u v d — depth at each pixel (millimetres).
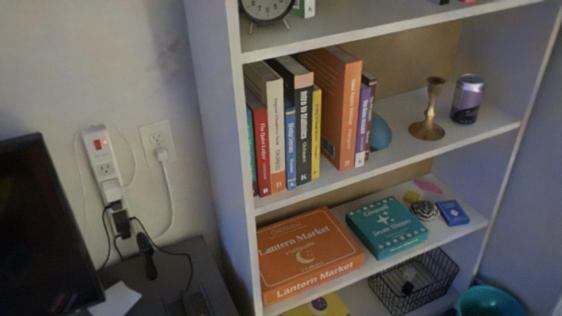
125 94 962
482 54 1202
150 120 1019
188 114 1054
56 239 841
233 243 1085
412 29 1173
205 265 1137
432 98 1049
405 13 842
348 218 1313
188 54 978
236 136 789
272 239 1217
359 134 948
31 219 798
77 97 921
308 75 814
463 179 1398
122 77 941
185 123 1063
